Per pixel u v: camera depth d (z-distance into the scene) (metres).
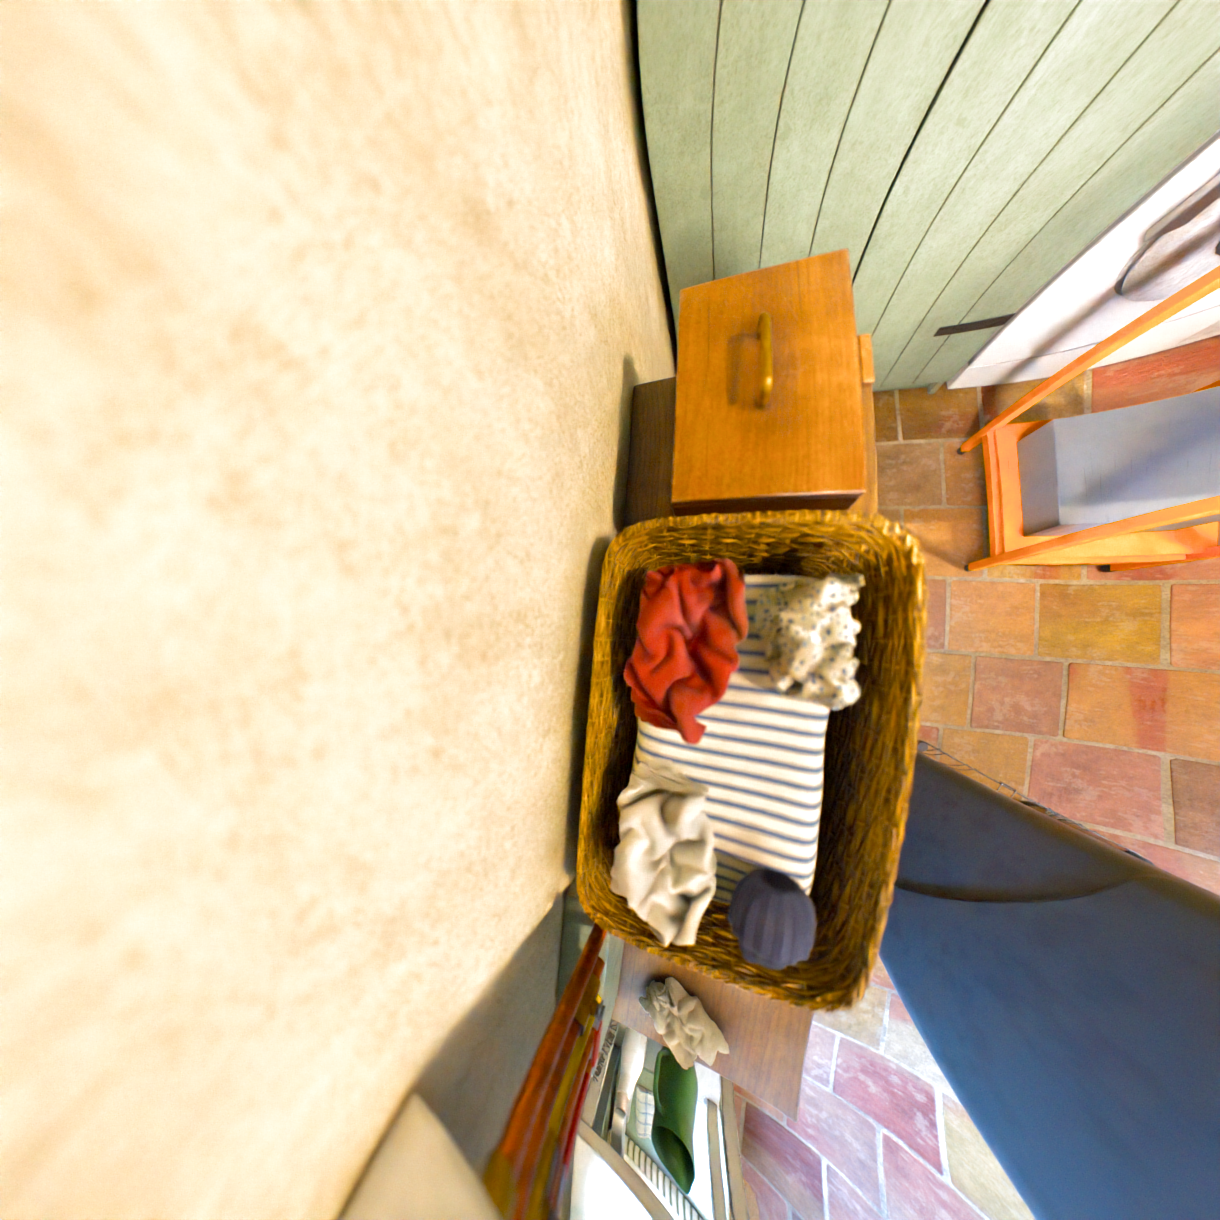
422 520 0.161
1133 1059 0.272
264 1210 0.101
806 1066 0.907
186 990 0.078
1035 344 0.682
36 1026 0.062
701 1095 0.665
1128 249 0.529
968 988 0.362
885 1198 0.817
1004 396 0.814
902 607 0.242
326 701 0.121
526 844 0.286
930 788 0.624
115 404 0.063
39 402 0.056
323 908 0.117
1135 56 0.383
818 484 0.267
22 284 0.055
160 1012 0.074
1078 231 0.494
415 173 0.125
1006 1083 0.311
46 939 0.061
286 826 0.106
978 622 0.832
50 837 0.059
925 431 0.908
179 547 0.077
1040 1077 0.298
